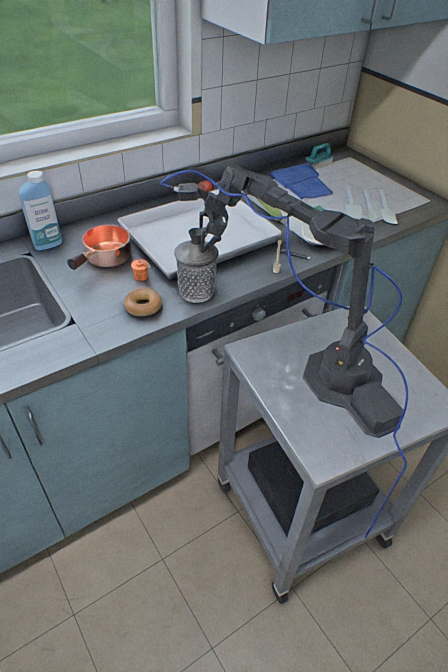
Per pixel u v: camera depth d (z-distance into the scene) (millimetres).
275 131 1924
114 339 1264
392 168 2032
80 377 1249
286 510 1559
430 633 1609
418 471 1463
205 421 1825
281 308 1645
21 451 1293
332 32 1375
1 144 1480
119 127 1655
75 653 1531
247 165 1930
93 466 1520
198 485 1957
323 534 1611
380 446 1174
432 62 1724
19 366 1186
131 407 1446
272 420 1224
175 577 1705
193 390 1654
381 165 2052
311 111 1966
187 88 1638
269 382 1303
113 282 1430
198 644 1562
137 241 1519
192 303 1377
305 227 1628
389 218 1730
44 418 1266
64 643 1550
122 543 1781
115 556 1747
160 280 1445
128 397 1409
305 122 1983
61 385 1228
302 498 1189
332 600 1671
